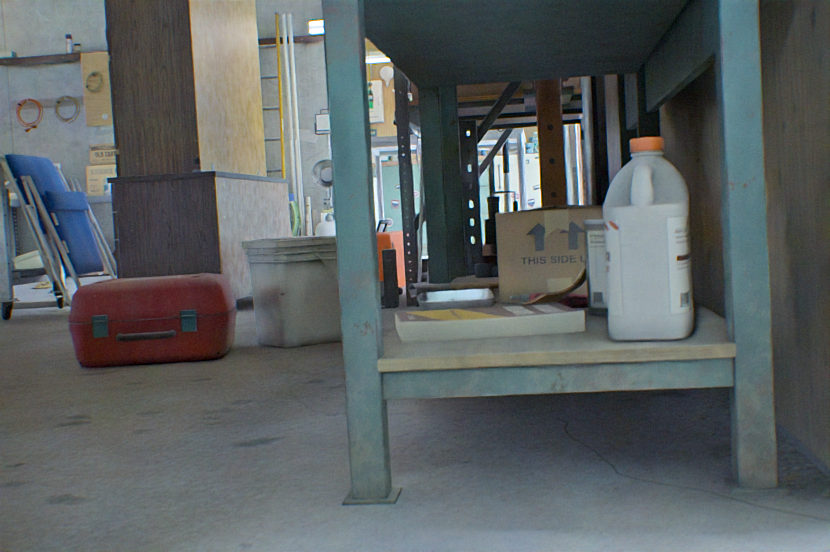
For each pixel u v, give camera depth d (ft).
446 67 7.535
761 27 5.872
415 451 5.963
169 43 15.277
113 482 5.639
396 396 4.927
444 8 5.357
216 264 15.184
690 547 4.050
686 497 4.732
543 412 6.883
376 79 35.557
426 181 8.736
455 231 10.708
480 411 7.041
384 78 35.429
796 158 5.233
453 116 10.640
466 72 7.867
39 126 37.041
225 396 8.265
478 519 4.578
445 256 8.758
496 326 5.473
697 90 8.272
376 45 6.391
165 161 15.389
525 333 5.485
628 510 4.584
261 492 5.251
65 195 17.624
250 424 7.050
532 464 5.504
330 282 11.396
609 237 4.979
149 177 15.190
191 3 15.293
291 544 4.376
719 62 4.711
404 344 5.393
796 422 5.520
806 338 5.218
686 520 4.393
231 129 16.984
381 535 4.429
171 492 5.354
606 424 6.395
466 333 5.466
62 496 5.400
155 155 15.399
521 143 21.061
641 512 4.543
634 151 5.277
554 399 7.324
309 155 36.086
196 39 15.438
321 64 35.888
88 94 36.032
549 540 4.234
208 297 10.430
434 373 4.902
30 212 16.780
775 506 4.518
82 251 17.682
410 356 4.922
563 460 5.552
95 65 35.946
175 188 15.179
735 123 4.669
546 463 5.508
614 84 16.672
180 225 15.204
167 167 15.391
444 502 4.878
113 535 4.654
